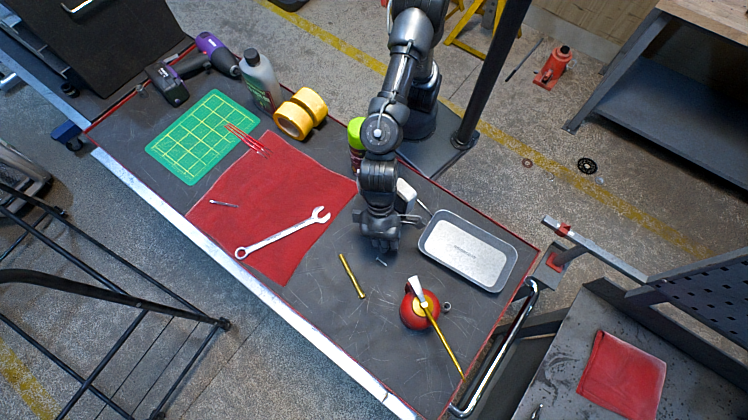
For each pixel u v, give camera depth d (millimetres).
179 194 1041
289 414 1672
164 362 1763
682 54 2174
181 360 1766
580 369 919
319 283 937
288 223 1002
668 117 2083
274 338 1804
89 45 1083
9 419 1672
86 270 1130
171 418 1669
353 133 867
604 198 2092
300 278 942
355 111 2349
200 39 1188
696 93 2150
